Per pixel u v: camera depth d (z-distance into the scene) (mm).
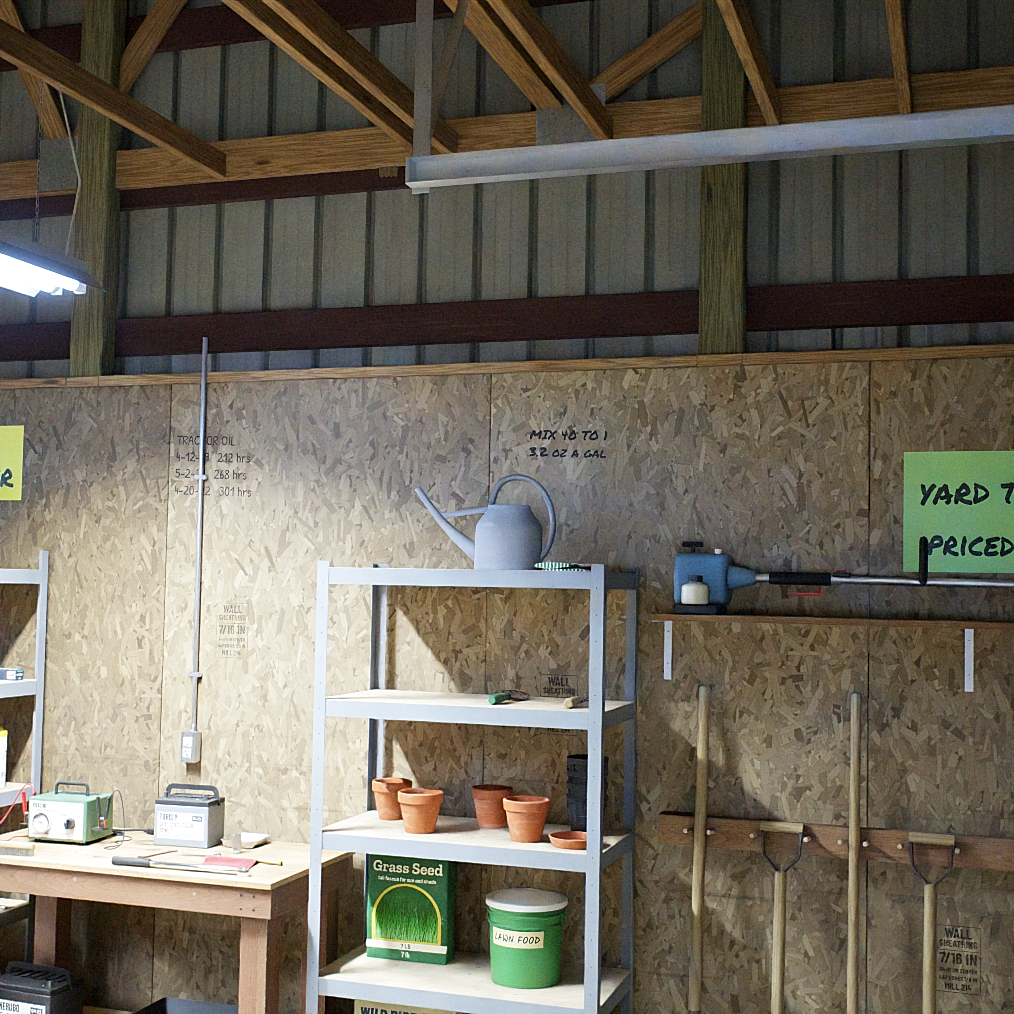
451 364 4624
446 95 4839
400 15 4870
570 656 4437
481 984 4084
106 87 4313
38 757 4991
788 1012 4159
